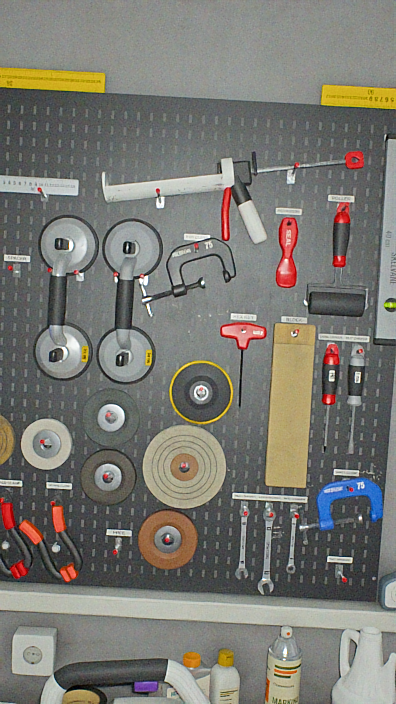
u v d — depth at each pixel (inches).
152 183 56.26
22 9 57.98
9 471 60.68
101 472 59.75
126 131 58.16
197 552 61.20
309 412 58.69
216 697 59.99
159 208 59.30
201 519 60.94
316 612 59.95
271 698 57.68
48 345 58.61
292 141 58.76
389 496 61.30
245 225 57.19
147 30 58.06
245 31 58.02
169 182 56.25
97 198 58.64
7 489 60.74
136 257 57.74
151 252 57.89
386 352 59.59
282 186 58.46
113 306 59.40
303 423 58.72
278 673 57.23
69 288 59.30
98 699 61.04
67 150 58.32
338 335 59.48
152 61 58.27
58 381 59.98
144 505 60.87
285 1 57.79
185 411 59.57
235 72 58.31
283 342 58.62
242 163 56.63
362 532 60.95
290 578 61.34
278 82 58.35
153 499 60.82
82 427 60.31
